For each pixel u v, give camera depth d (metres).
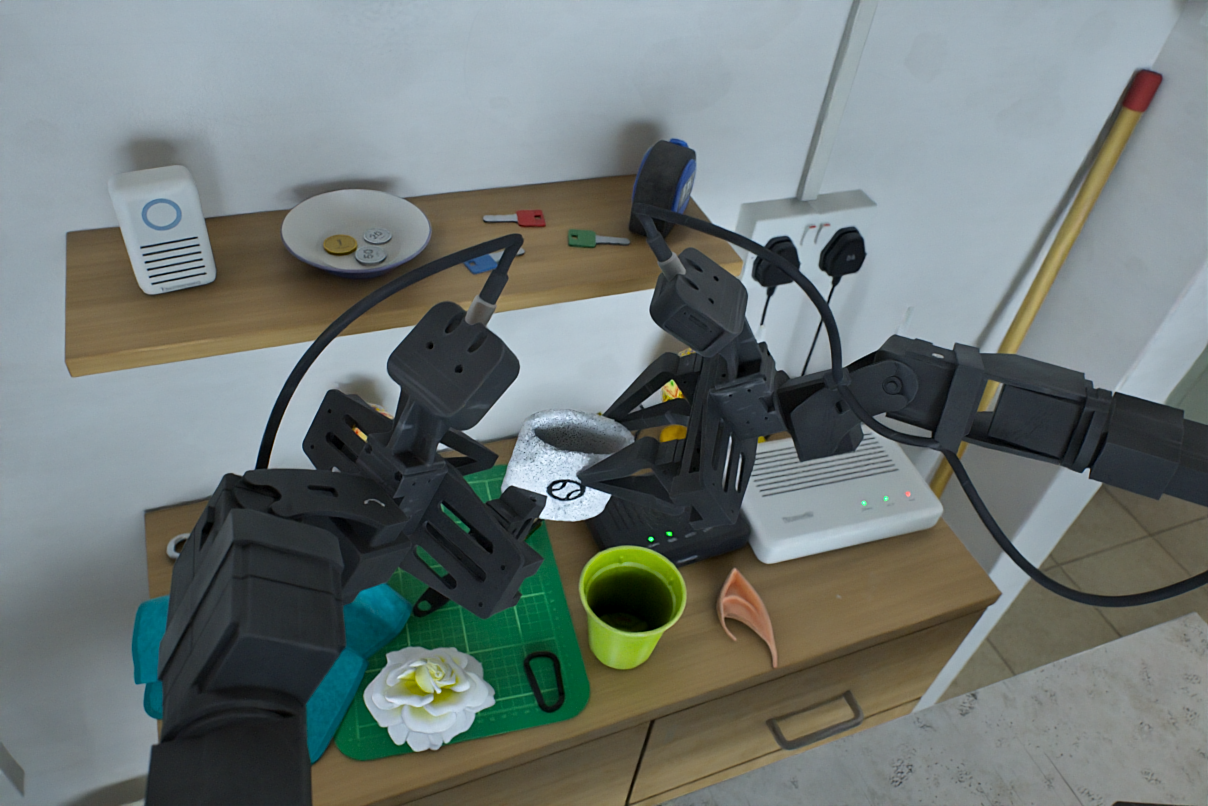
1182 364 1.139
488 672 0.804
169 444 0.845
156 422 0.822
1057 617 1.990
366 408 0.481
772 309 1.042
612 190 0.806
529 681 0.797
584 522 0.941
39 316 0.709
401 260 0.654
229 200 0.703
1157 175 1.018
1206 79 0.948
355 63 0.667
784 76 0.822
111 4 0.582
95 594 0.944
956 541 0.984
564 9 0.699
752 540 0.928
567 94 0.751
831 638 0.876
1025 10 0.876
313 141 0.696
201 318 0.621
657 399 1.076
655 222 0.741
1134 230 1.057
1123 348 1.101
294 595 0.310
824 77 0.840
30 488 0.820
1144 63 0.993
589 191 0.800
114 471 0.843
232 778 0.277
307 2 0.625
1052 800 0.746
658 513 0.919
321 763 0.732
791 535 0.915
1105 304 1.112
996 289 1.187
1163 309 1.042
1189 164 0.982
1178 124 0.985
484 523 0.451
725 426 0.542
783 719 0.955
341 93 0.678
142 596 0.973
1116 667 0.847
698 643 0.854
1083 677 0.835
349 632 0.812
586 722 0.784
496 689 0.793
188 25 0.607
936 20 0.843
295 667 0.299
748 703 0.882
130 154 0.651
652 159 0.728
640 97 0.779
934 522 0.978
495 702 0.784
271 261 0.675
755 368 0.518
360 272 0.641
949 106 0.926
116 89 0.617
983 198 1.048
